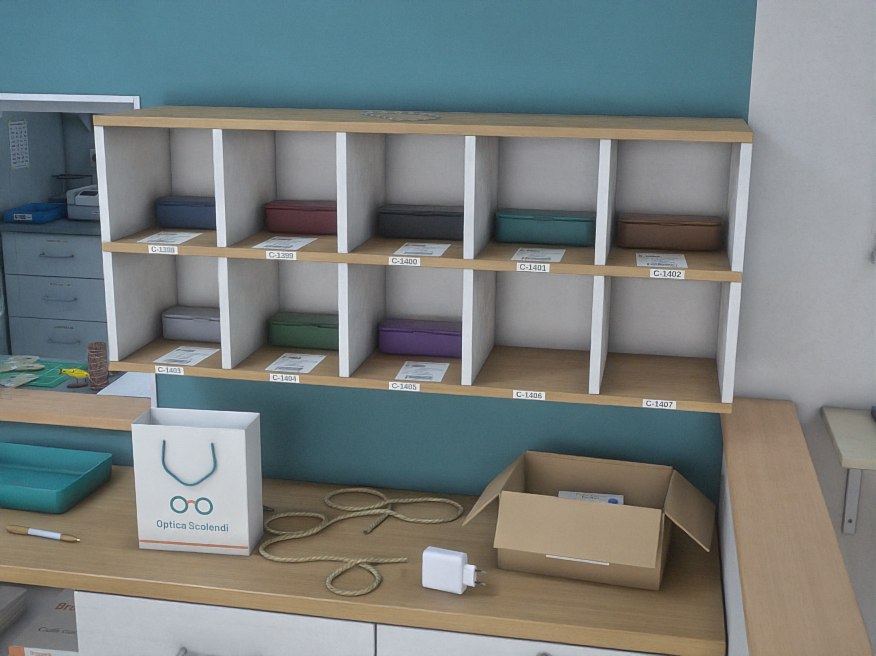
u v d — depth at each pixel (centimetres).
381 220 192.0
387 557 188.0
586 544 174.9
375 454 215.6
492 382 182.6
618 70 189.5
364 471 216.9
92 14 205.1
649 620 168.6
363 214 187.7
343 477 218.1
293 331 200.2
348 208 178.5
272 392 216.6
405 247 184.3
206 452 184.2
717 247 182.7
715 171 189.5
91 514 203.6
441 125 171.3
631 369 190.4
